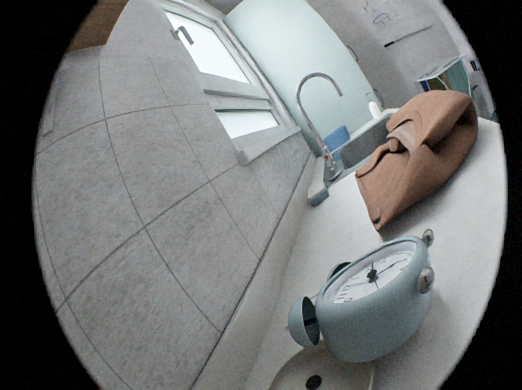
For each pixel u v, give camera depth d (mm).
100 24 90
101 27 99
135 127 211
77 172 107
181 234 222
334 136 1047
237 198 359
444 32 657
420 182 199
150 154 224
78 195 104
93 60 133
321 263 315
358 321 91
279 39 1085
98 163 141
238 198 361
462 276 77
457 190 153
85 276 85
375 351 80
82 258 89
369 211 315
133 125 208
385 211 253
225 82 649
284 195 548
